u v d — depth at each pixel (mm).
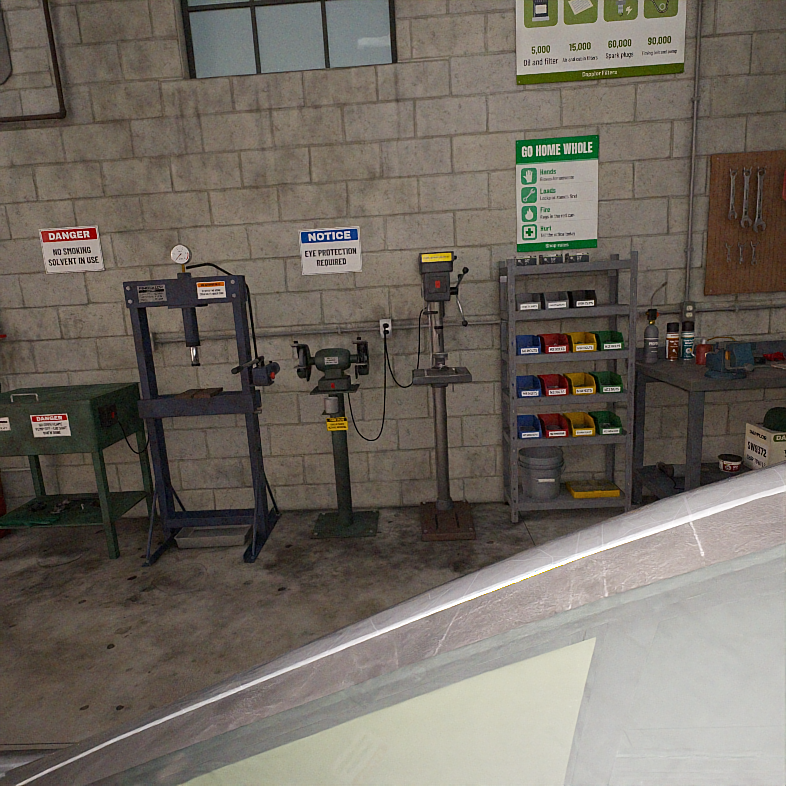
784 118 2955
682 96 2950
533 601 198
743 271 3096
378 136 3039
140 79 3023
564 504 3102
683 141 2994
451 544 2921
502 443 3342
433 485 3431
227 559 2902
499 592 219
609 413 3204
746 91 2936
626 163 3027
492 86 2971
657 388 3265
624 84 2950
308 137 3051
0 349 3348
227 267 3207
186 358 3322
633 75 2932
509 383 2983
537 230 3106
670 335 3070
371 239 3149
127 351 3324
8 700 1949
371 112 3016
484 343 3245
